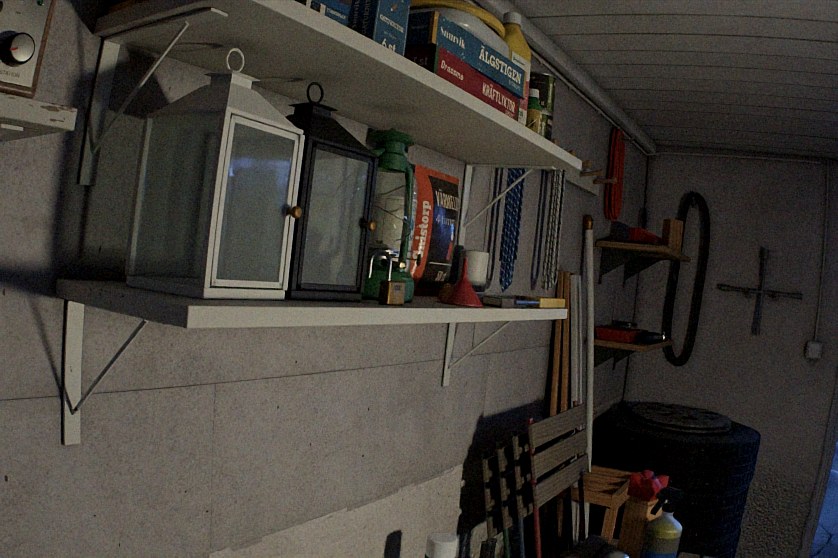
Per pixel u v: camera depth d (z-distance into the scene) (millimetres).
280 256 771
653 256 2613
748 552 2657
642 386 2953
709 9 1383
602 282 2503
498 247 1706
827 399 2533
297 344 1107
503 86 1104
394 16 846
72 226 730
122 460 818
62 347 732
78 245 740
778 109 2035
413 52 935
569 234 2143
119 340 806
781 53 1540
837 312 2527
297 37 717
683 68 1838
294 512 1135
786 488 2596
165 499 885
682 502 2232
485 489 1619
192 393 920
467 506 1735
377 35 820
